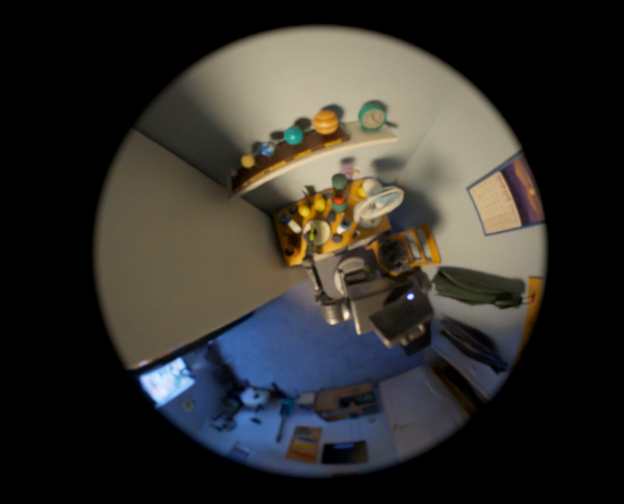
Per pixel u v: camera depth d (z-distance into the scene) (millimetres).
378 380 1502
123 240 76
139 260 114
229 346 1946
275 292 698
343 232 880
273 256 844
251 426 849
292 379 1716
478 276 457
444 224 694
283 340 1800
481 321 404
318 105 294
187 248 264
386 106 308
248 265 550
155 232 165
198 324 220
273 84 174
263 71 121
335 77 185
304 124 369
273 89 192
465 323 567
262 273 643
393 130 455
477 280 432
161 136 119
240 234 560
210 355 1906
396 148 608
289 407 1306
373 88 225
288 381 1722
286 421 1068
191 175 297
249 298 473
